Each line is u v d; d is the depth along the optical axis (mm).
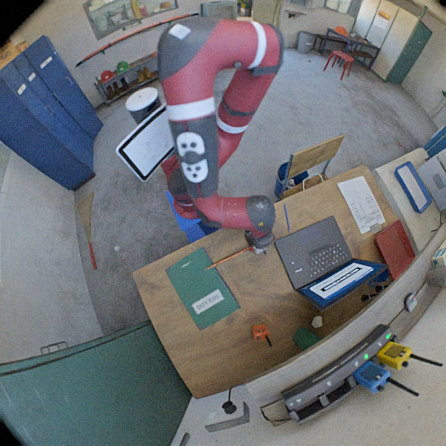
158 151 460
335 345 388
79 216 1625
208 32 158
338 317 726
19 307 544
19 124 547
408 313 398
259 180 1713
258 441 288
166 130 432
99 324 1357
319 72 2309
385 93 2331
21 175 801
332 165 1777
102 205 1654
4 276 489
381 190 886
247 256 794
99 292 1436
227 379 659
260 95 352
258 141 1831
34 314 661
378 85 2398
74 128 1318
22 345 425
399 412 162
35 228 944
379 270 551
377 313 405
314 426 274
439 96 1722
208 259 769
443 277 335
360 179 893
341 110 2033
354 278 596
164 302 741
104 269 1493
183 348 692
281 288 762
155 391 476
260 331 623
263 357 687
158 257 1533
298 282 749
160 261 784
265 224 470
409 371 250
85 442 107
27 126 635
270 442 271
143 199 1665
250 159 1771
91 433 143
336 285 615
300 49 2494
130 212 1633
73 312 1094
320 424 271
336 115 1995
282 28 2078
